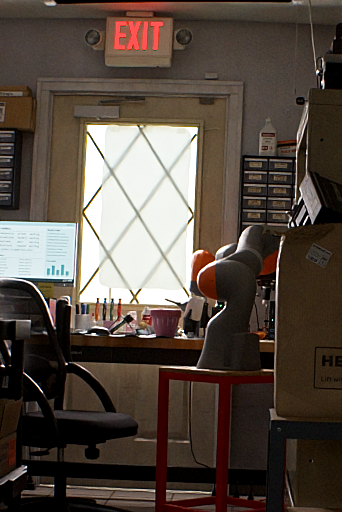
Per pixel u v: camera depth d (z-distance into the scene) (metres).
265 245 5.308
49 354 5.169
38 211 6.157
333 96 3.575
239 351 4.907
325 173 3.579
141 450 6.236
